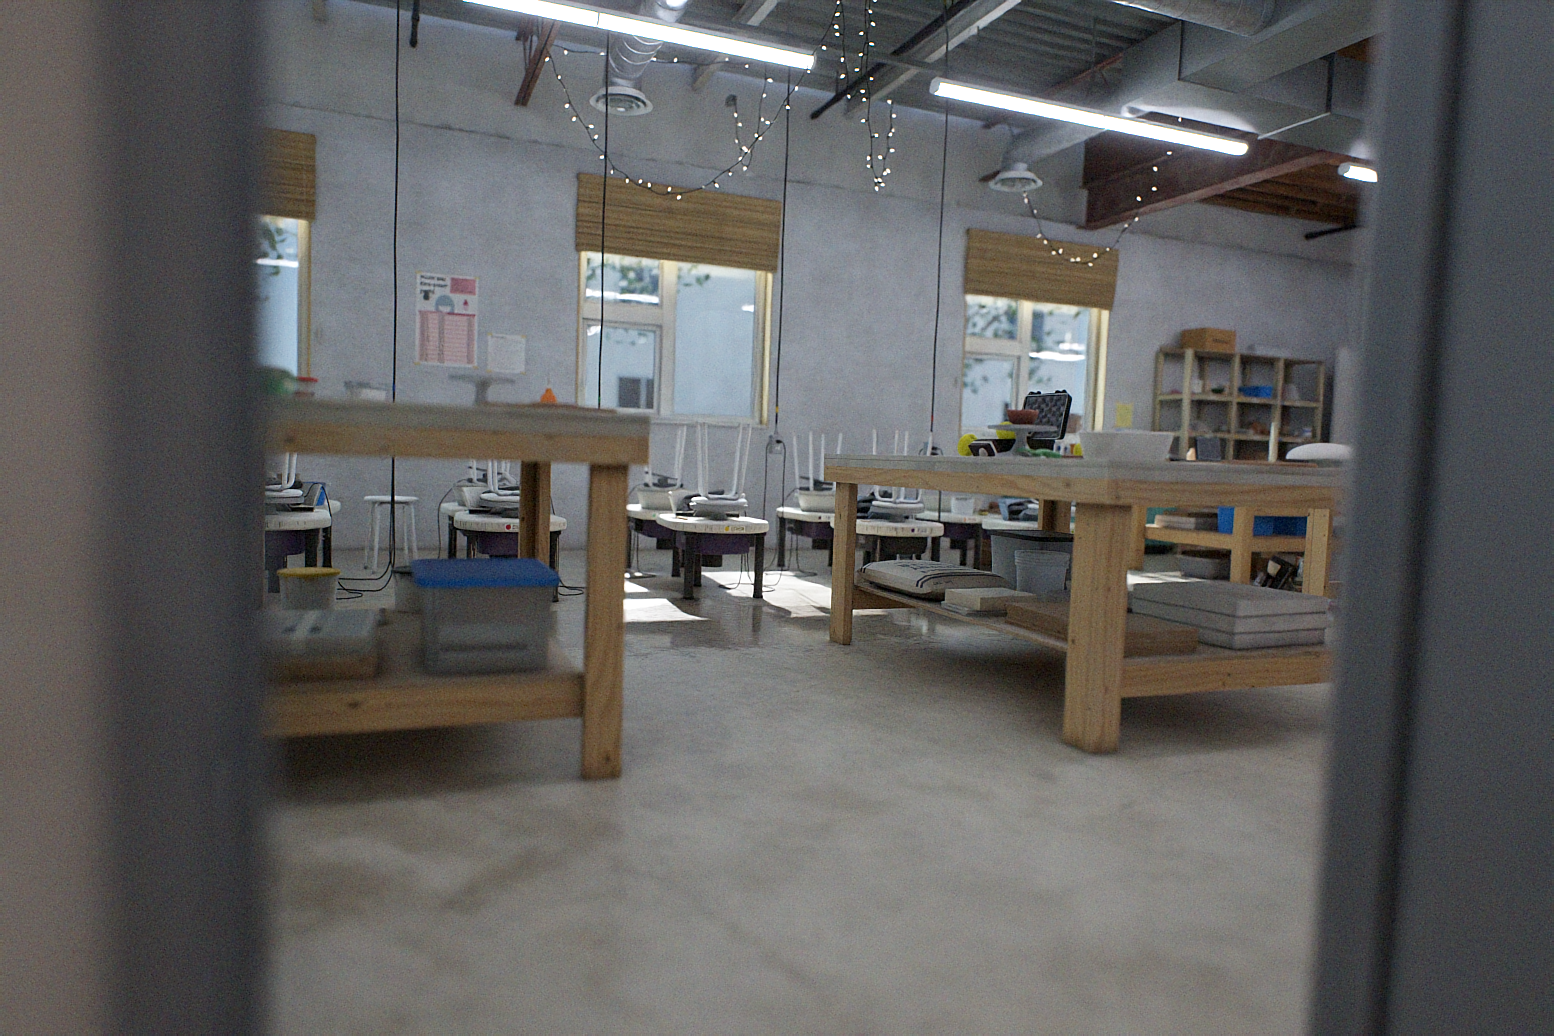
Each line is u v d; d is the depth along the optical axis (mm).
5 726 500
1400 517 945
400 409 2063
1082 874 1877
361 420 2037
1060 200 9170
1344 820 1010
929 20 6787
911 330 8624
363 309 6987
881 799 2254
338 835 1932
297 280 6959
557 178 7415
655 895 1721
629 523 6368
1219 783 2462
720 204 7831
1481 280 846
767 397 8167
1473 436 851
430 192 7093
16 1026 511
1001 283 8891
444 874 1774
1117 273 9400
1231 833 2121
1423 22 929
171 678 514
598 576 2287
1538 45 806
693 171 7797
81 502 505
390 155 6978
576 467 7628
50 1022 517
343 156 6868
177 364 505
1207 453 7441
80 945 519
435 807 2101
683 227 7747
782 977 1464
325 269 6878
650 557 7350
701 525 5198
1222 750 2758
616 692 2323
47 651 504
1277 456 10340
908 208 8525
